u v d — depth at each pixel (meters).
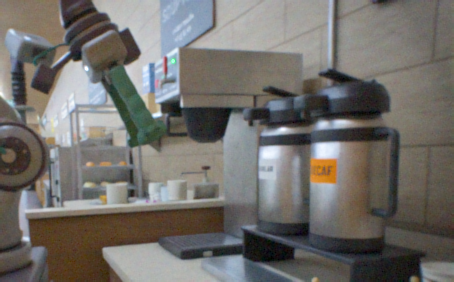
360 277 0.849
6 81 10.660
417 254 0.884
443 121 1.004
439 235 1.030
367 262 0.845
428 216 1.055
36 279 0.478
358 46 1.240
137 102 0.473
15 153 0.467
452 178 0.991
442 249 1.003
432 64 1.023
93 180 3.745
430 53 1.026
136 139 0.585
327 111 0.892
